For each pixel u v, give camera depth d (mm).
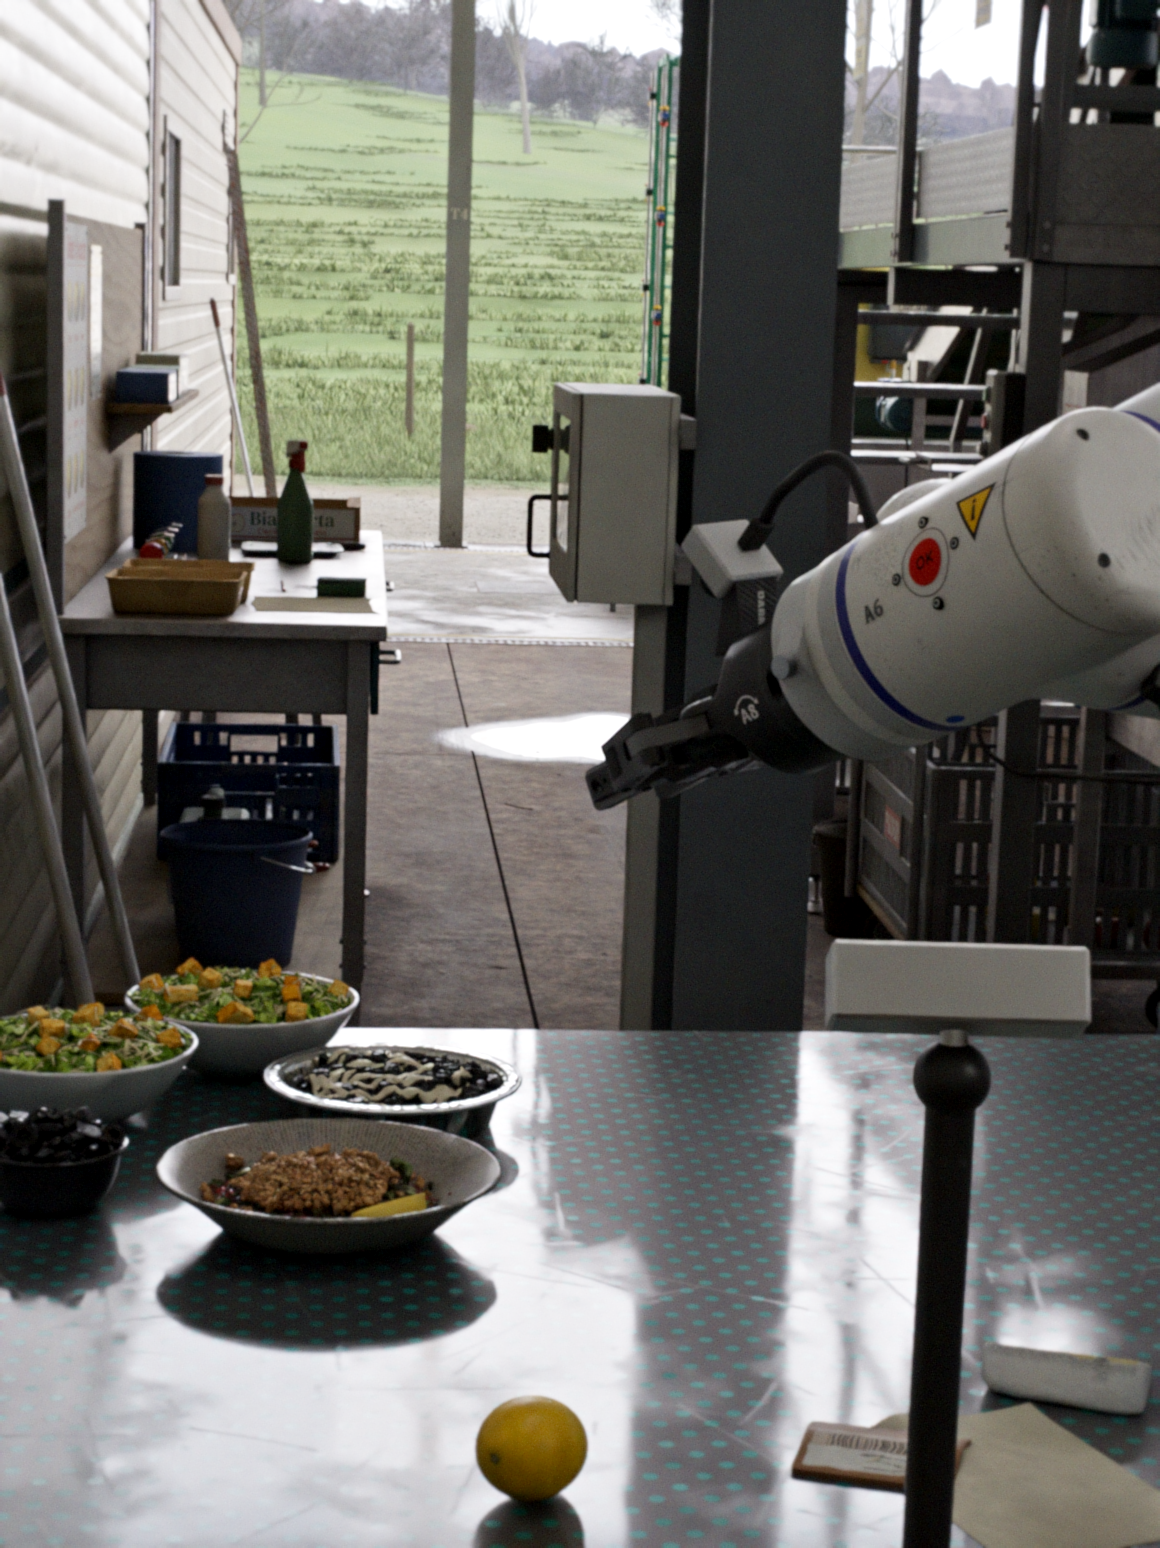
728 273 3858
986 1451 1893
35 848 5624
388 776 8996
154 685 5227
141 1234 2270
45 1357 2006
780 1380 2008
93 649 5208
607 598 3918
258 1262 2215
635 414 3880
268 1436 1882
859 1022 1018
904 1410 1962
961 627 1241
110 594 5206
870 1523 1779
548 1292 2169
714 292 3861
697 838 3982
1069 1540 1762
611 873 7610
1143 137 4860
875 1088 2760
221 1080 2714
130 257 6572
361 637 5156
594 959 6624
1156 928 6049
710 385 3881
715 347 3873
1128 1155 2569
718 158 3833
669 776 1427
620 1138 2570
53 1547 1708
